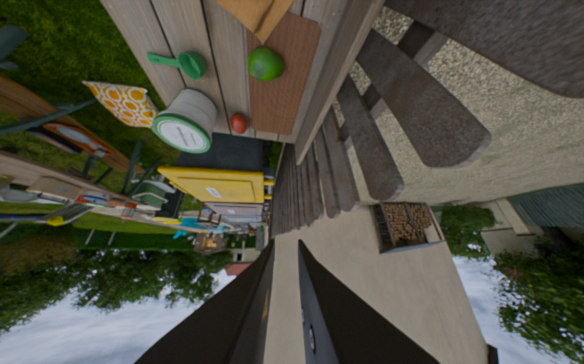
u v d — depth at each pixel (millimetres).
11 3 547
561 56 82
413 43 209
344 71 230
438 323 3721
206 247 16025
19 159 607
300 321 3027
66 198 875
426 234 5308
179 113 279
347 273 3819
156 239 15404
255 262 58
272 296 3134
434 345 3389
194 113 308
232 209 1200
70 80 821
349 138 402
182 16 218
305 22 238
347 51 208
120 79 888
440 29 155
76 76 824
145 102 987
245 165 684
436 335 3535
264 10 211
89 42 679
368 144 291
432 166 169
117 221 7045
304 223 707
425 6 170
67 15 578
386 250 4487
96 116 1115
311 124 372
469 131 132
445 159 154
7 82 619
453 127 147
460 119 140
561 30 83
